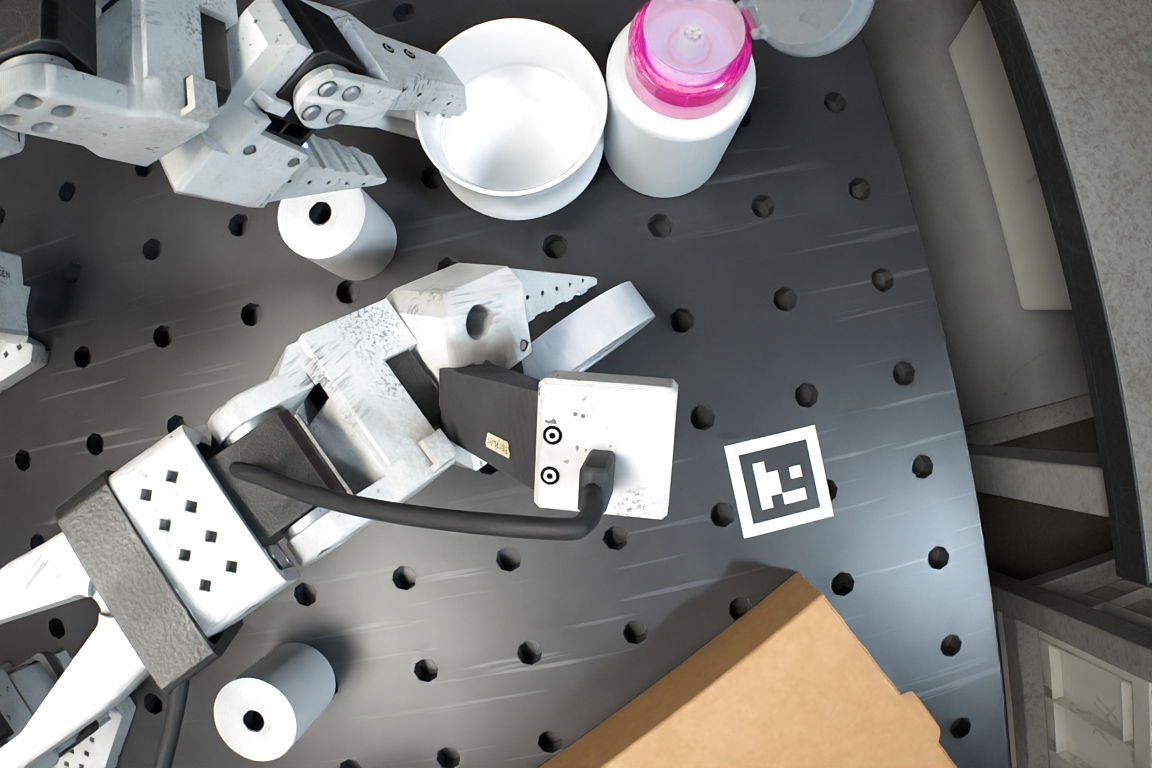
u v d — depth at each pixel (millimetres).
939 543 366
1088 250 430
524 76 343
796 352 372
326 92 212
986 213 945
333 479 207
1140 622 859
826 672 319
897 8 964
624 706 362
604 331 303
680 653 364
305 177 261
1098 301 430
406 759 363
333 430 228
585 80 310
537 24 300
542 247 377
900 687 362
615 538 380
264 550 194
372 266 362
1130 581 977
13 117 151
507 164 353
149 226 380
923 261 374
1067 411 947
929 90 956
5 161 385
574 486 198
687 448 370
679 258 376
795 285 374
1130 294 426
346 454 229
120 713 350
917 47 960
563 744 362
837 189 377
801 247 375
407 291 250
